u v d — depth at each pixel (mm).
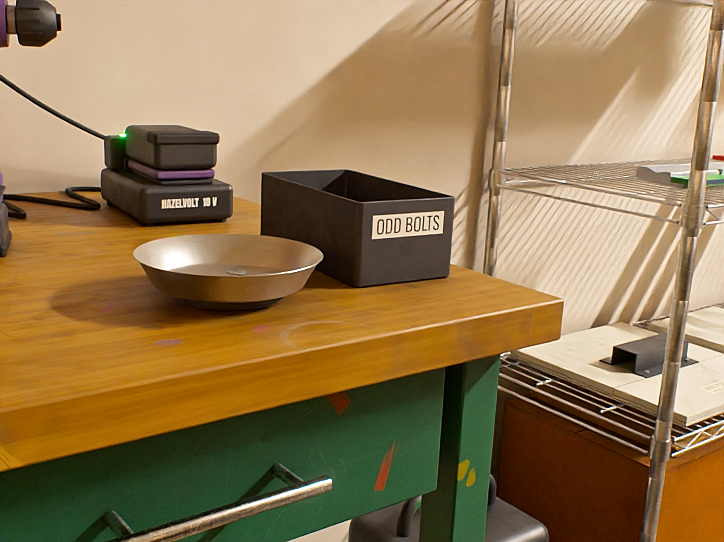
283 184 838
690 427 1601
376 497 717
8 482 524
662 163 1861
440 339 665
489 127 1624
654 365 1666
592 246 1892
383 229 745
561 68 1708
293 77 1346
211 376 547
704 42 1978
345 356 611
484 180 1647
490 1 1557
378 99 1454
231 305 661
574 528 1625
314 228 794
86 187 1166
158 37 1202
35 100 1041
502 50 1566
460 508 785
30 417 482
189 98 1249
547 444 1656
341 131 1423
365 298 718
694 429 1593
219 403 555
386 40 1437
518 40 1621
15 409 476
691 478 1530
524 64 1644
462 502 785
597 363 1679
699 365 1695
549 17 1657
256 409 574
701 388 1572
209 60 1255
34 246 843
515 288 772
